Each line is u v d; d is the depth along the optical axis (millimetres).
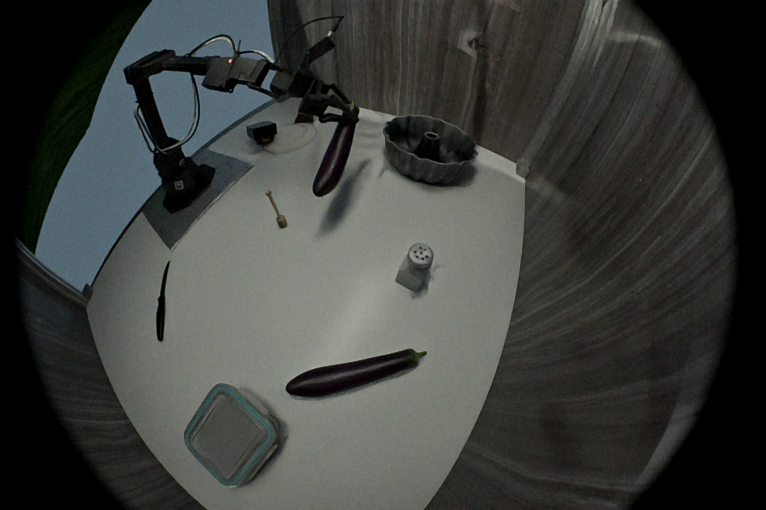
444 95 607
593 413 97
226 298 373
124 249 399
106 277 341
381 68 613
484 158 656
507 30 323
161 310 324
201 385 277
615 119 168
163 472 130
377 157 606
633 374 76
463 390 315
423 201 525
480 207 530
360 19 463
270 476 210
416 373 331
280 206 496
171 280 375
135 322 305
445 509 159
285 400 292
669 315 60
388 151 523
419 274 352
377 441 268
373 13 432
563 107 388
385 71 618
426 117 588
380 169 578
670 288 66
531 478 104
